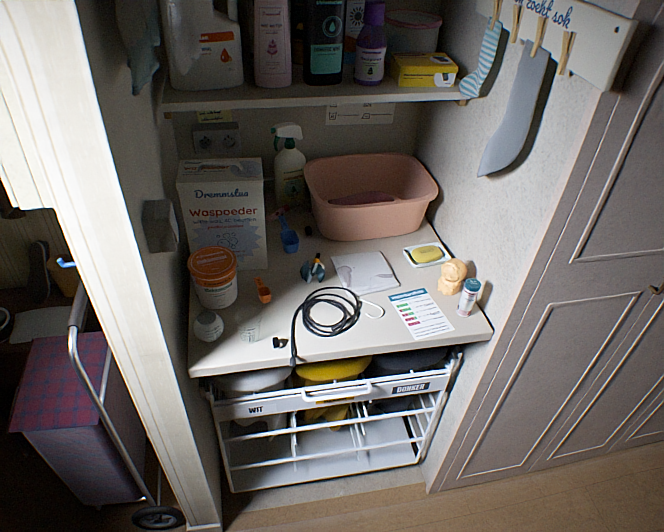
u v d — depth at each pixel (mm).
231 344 1054
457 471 1588
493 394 1271
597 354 1233
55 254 1720
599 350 1223
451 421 1437
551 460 1703
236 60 1032
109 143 630
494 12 918
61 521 1554
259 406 1254
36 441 1143
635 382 1409
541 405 1373
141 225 789
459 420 1357
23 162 695
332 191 1488
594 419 1530
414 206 1292
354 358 1232
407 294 1190
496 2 901
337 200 1391
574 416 1477
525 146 938
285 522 1602
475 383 1236
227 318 1111
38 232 1645
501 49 979
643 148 792
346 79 1128
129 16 598
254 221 1137
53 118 586
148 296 815
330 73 1075
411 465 1769
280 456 1675
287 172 1376
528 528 1596
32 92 558
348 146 1474
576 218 878
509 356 1157
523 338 1115
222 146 1351
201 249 1115
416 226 1365
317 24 997
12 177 707
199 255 1098
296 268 1251
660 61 683
